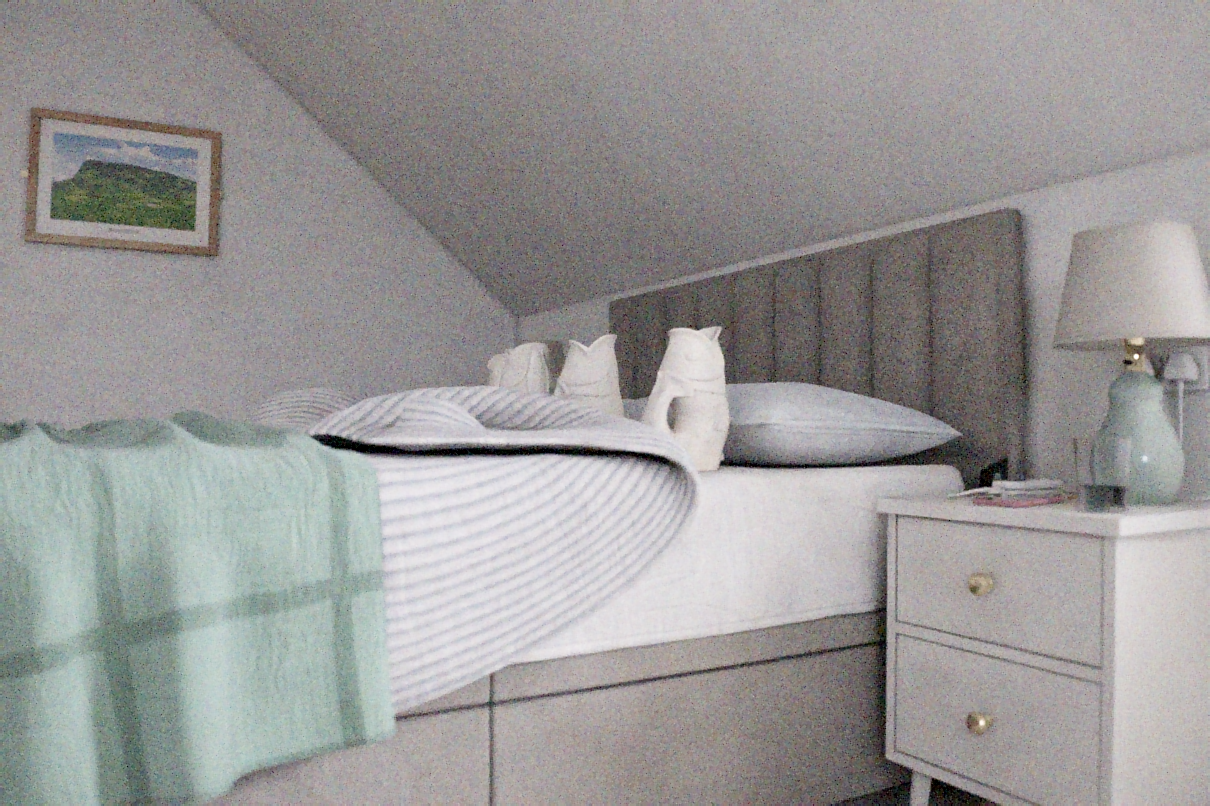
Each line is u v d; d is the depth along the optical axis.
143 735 0.948
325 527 1.062
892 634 1.465
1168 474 1.306
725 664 1.393
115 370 3.108
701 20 1.895
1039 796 1.222
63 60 3.039
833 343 2.089
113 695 0.947
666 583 1.337
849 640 1.520
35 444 0.993
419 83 2.792
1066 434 1.662
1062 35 1.441
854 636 1.526
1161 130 1.465
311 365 3.440
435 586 1.131
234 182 3.315
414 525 1.122
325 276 3.473
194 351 3.237
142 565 0.956
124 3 3.136
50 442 1.013
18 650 0.881
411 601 1.114
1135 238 1.304
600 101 2.327
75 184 3.045
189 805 0.925
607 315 3.191
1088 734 1.163
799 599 1.466
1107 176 1.595
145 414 3.152
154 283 3.175
